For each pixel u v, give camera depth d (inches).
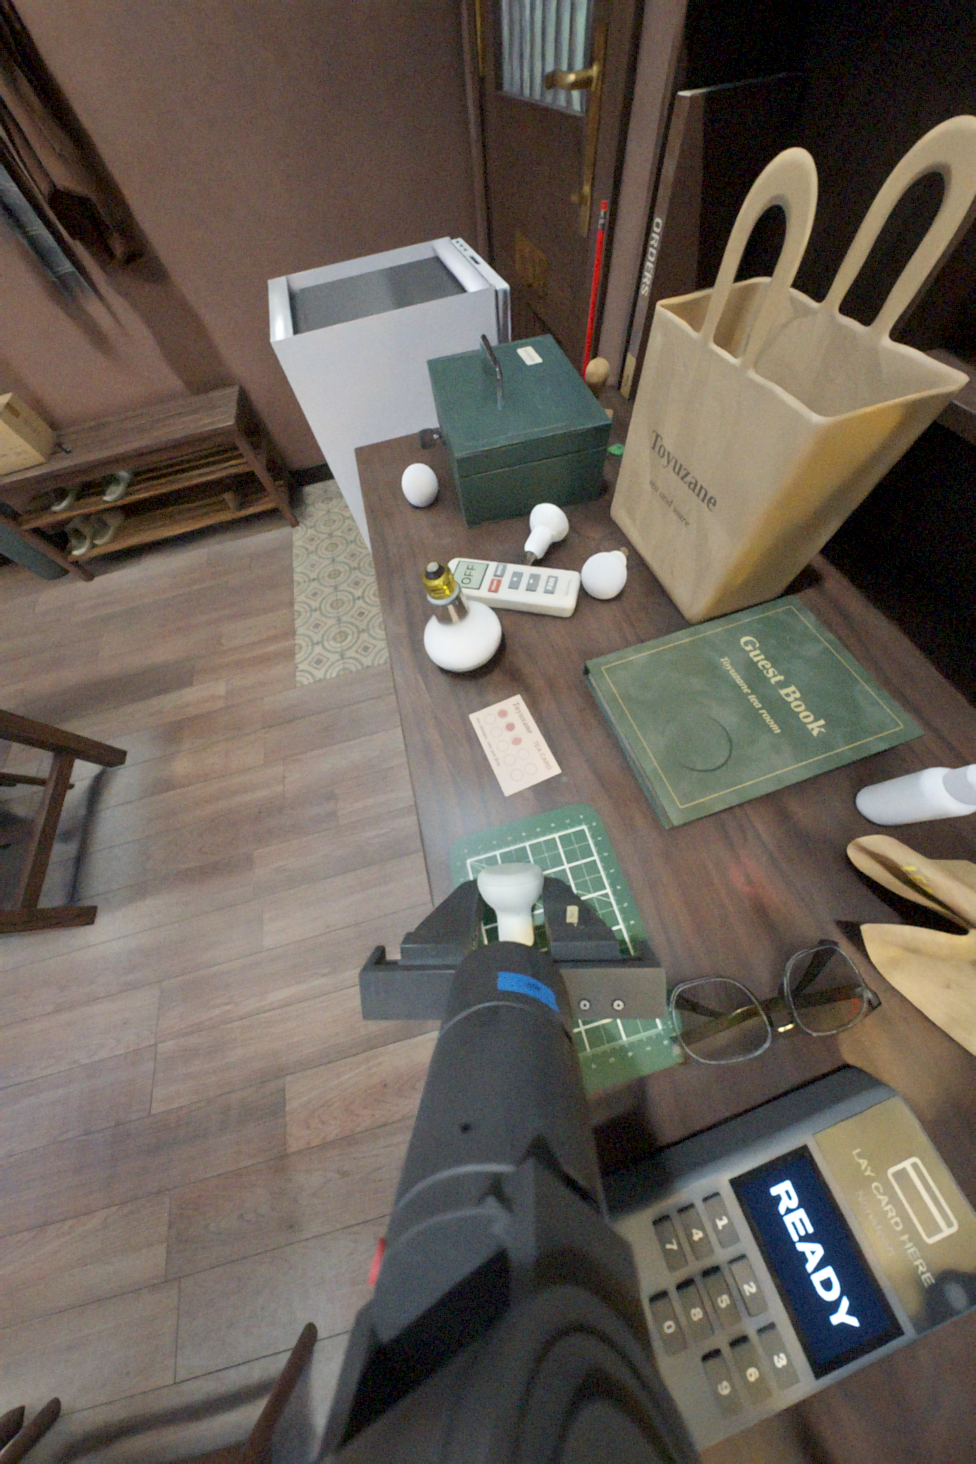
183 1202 30.73
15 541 62.35
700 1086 8.47
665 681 12.18
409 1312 2.98
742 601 13.52
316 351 29.78
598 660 12.76
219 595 63.30
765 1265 6.48
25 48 33.56
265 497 66.91
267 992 37.02
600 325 30.29
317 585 62.22
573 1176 3.28
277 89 39.22
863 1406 6.38
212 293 50.56
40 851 38.74
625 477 15.07
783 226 15.36
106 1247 29.86
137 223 44.13
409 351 31.50
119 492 58.58
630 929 9.87
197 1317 27.80
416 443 21.36
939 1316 6.05
